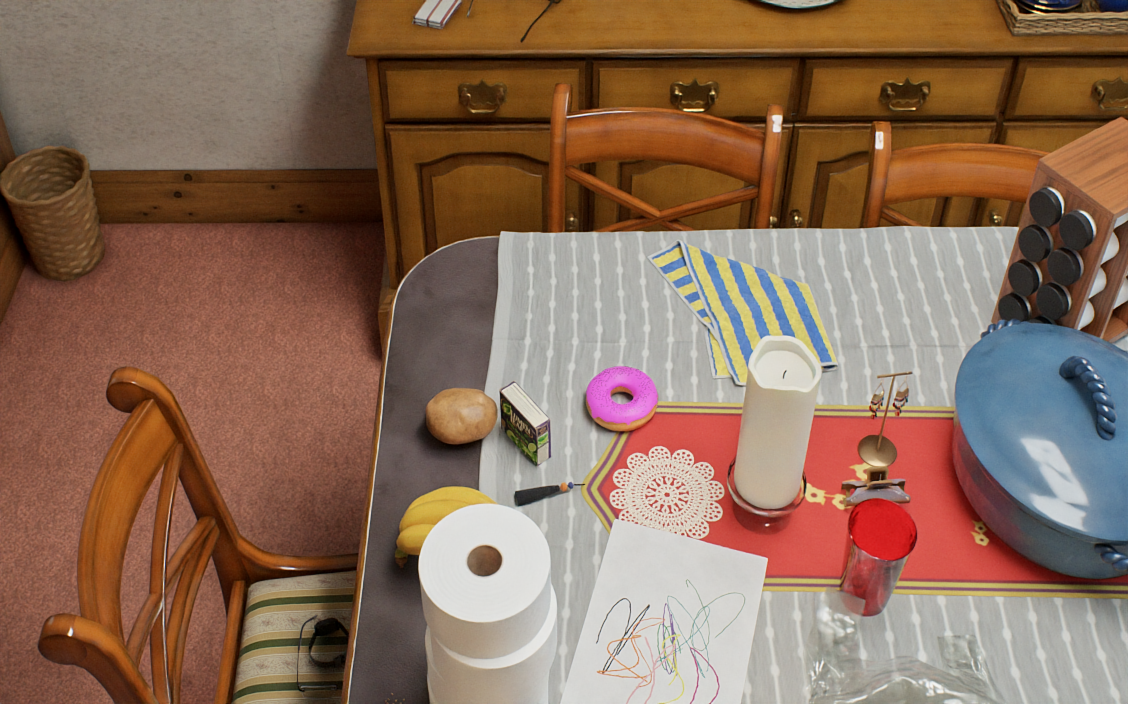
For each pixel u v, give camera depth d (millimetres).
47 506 2707
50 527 2670
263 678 1887
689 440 1797
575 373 1886
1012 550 1662
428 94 2522
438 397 1773
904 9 2538
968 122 2586
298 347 3023
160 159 3221
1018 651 1568
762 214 2229
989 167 2165
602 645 1574
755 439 1580
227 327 3069
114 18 2964
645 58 2490
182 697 2403
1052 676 1545
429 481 1751
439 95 2524
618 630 1589
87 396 2919
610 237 2084
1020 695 1528
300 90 3092
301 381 2949
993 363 1694
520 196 2687
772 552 1667
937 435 1802
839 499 1726
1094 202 1688
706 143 2226
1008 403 1635
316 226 3320
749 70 2491
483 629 1311
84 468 2776
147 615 1718
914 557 1662
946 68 2491
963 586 1631
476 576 1341
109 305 3121
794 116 2583
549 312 1973
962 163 2164
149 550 2630
